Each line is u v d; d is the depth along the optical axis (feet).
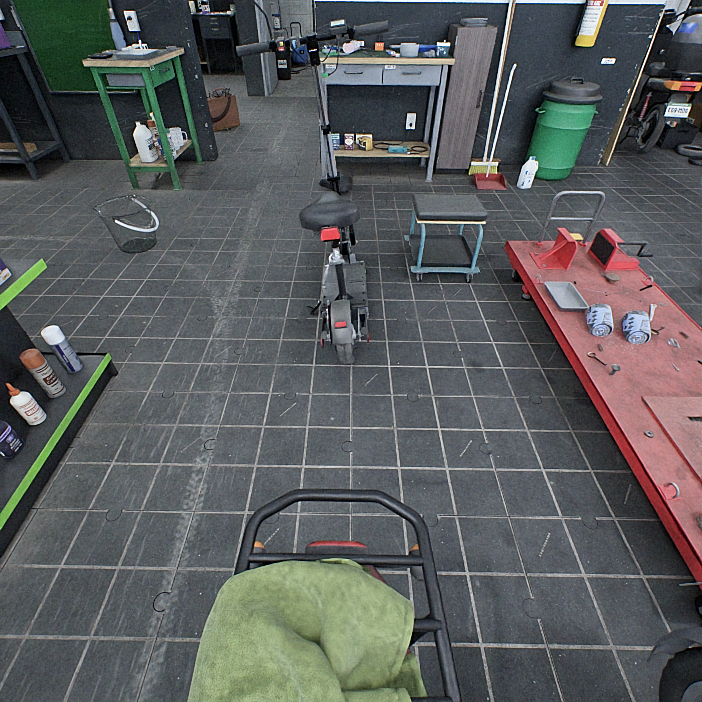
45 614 3.437
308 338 6.147
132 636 3.325
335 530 3.984
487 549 3.860
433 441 4.771
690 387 4.697
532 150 11.097
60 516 4.069
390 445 4.726
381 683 1.456
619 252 7.088
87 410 5.003
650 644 3.310
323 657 1.382
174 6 9.808
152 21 10.009
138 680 3.116
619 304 5.921
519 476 4.438
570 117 10.083
